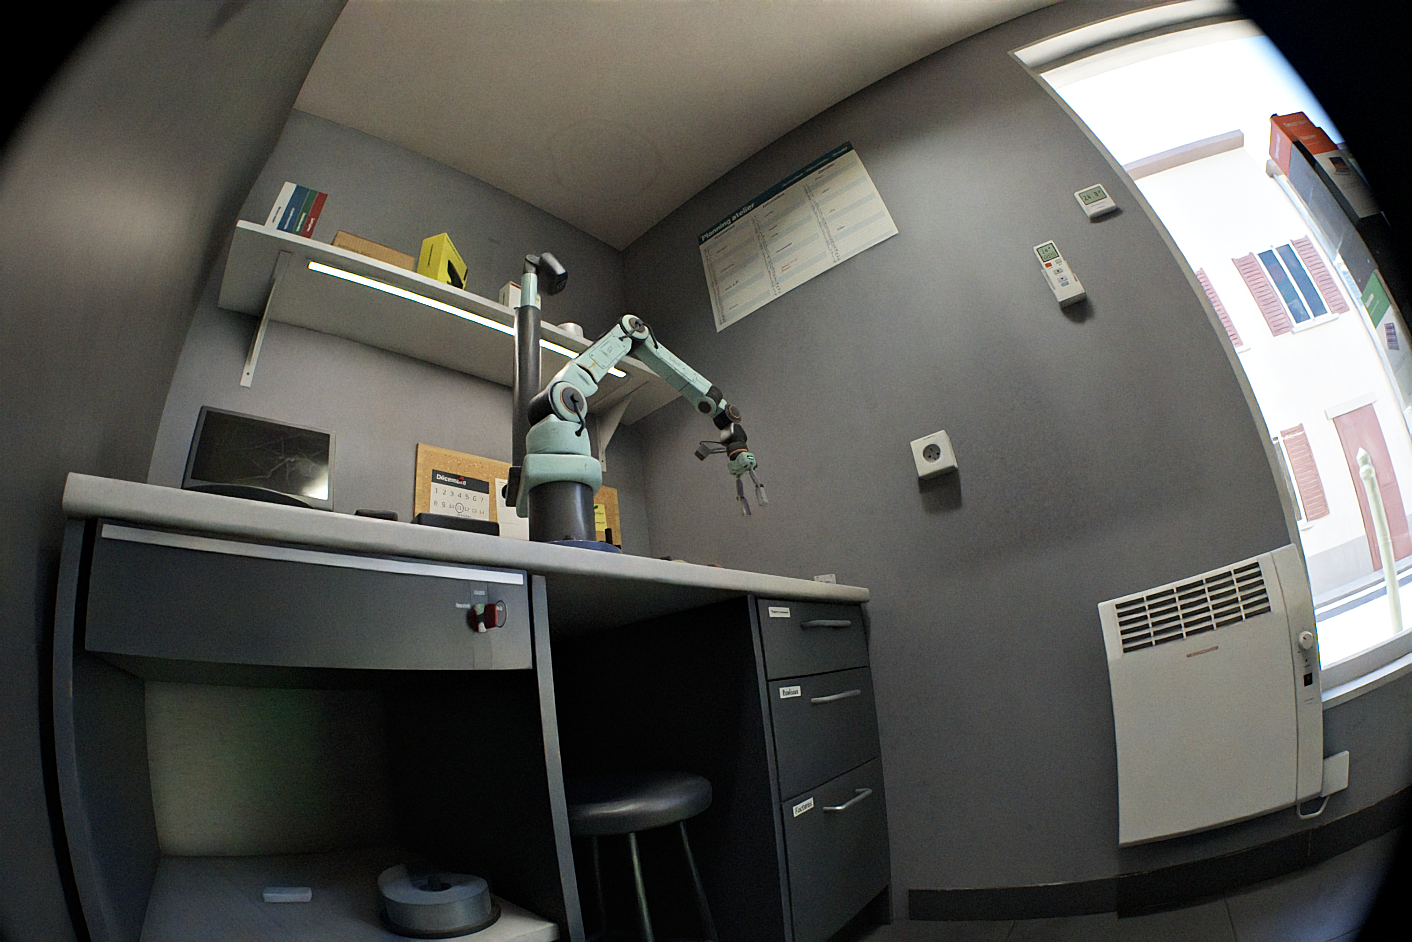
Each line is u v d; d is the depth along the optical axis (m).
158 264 0.380
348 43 0.850
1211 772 0.550
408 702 0.796
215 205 0.555
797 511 1.306
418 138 1.257
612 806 0.617
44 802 0.179
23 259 0.101
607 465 1.599
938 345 1.084
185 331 0.714
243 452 0.692
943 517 1.056
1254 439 0.596
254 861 0.593
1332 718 0.421
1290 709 0.458
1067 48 0.800
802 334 1.341
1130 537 0.782
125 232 0.239
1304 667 0.449
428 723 0.734
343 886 0.557
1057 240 0.879
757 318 1.448
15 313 0.113
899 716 1.071
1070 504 0.871
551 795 0.516
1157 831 0.597
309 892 0.491
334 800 0.762
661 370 1.084
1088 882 0.716
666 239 1.761
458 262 1.140
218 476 0.641
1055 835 0.796
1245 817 0.480
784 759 0.806
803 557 1.282
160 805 0.533
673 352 1.665
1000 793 0.893
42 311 0.146
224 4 0.158
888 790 1.059
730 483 1.457
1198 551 0.681
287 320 0.949
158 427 0.682
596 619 0.923
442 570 0.479
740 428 1.139
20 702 0.169
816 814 0.835
